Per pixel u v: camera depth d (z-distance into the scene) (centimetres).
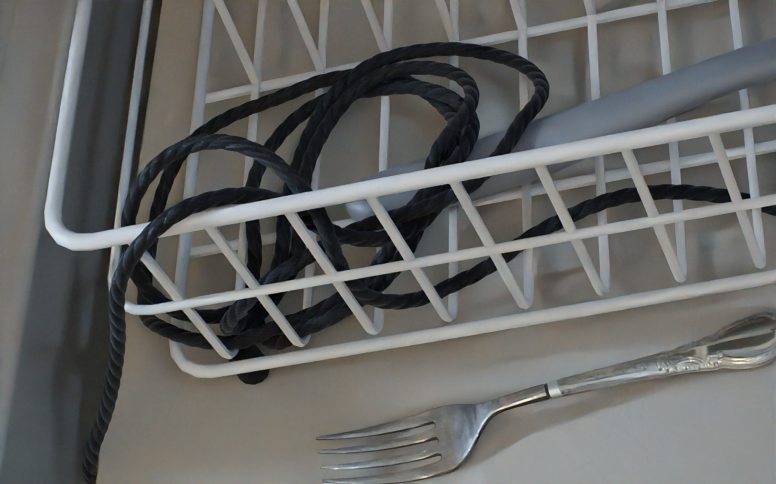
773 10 86.9
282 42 95.2
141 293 81.5
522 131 81.1
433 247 85.4
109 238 74.2
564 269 82.6
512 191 83.0
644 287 80.9
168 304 78.1
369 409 81.7
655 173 83.9
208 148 77.9
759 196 78.8
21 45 110.3
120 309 75.4
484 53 87.0
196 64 96.2
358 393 82.3
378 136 89.9
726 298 79.3
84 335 105.5
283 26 95.8
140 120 117.1
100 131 111.5
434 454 79.3
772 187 81.6
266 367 81.7
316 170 86.7
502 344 81.5
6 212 103.3
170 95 95.6
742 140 83.5
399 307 79.5
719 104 84.9
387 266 75.8
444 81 90.5
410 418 80.5
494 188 81.4
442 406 80.4
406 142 89.2
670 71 83.7
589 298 81.4
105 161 111.5
